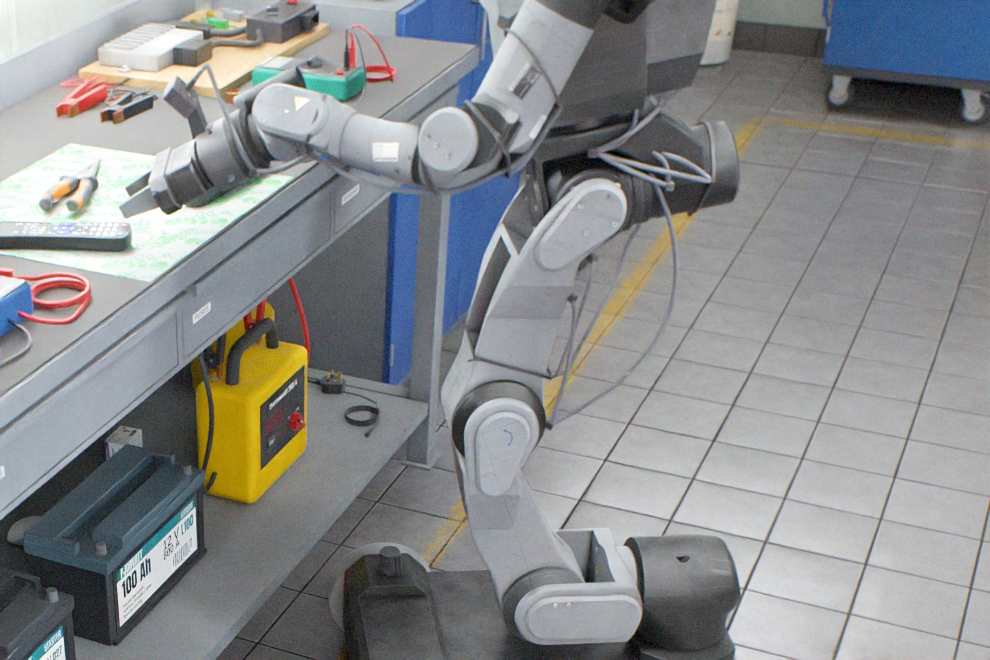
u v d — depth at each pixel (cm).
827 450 352.6
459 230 383.6
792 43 608.2
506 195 411.0
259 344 312.4
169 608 279.2
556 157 212.5
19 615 244.9
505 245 230.4
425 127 192.1
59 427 204.6
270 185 241.5
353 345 364.6
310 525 301.2
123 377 216.6
